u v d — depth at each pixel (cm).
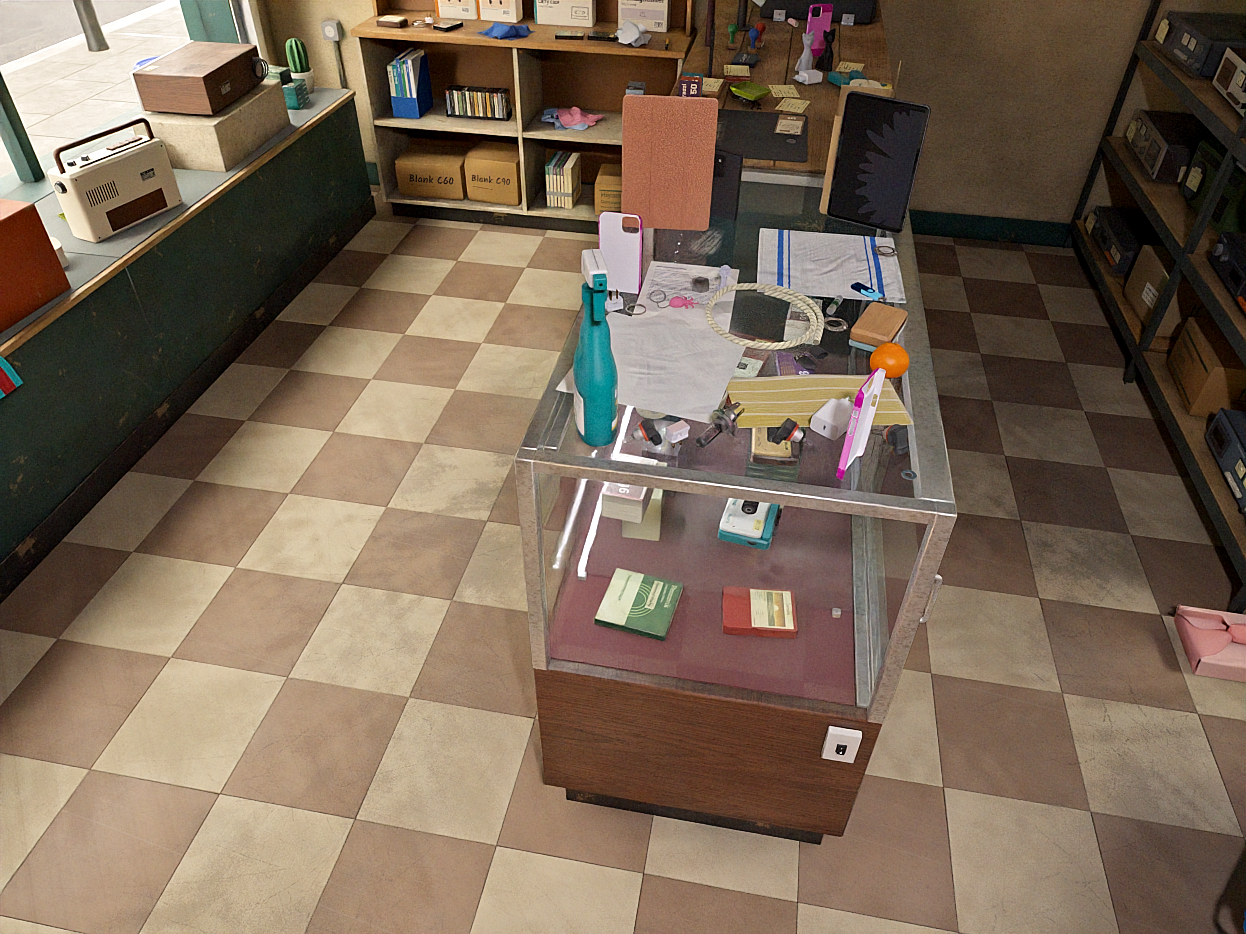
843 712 145.9
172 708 198.2
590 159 400.4
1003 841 177.4
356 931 162.1
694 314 150.4
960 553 240.2
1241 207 274.8
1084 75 344.0
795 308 192.1
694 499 185.4
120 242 255.5
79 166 243.9
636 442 200.1
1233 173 276.7
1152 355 293.8
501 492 256.3
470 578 230.1
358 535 241.7
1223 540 231.4
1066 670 210.5
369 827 177.5
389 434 276.6
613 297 150.9
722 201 178.4
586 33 347.6
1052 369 311.6
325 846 174.3
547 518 248.2
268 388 294.8
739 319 231.0
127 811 179.2
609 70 373.9
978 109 358.6
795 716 147.1
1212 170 288.6
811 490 117.0
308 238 347.2
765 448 157.5
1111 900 168.8
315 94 361.7
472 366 307.0
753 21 306.8
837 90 247.9
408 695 201.9
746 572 169.5
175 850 173.2
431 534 242.5
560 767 171.0
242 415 283.1
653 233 217.0
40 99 517.1
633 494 144.1
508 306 339.5
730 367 137.8
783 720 148.4
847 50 280.2
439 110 381.9
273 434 275.6
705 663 152.7
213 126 286.7
